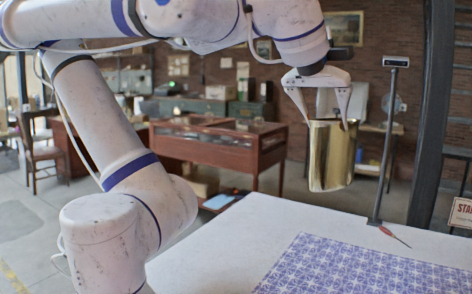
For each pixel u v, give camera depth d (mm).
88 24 451
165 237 640
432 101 1161
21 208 2726
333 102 4042
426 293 679
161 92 5243
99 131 671
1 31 545
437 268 777
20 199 2937
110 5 410
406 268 796
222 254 904
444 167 3419
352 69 3843
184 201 712
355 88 3834
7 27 536
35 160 3001
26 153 3151
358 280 763
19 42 572
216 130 2210
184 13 355
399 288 713
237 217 1149
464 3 2851
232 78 4915
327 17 3856
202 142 2310
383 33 3513
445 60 1093
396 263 825
